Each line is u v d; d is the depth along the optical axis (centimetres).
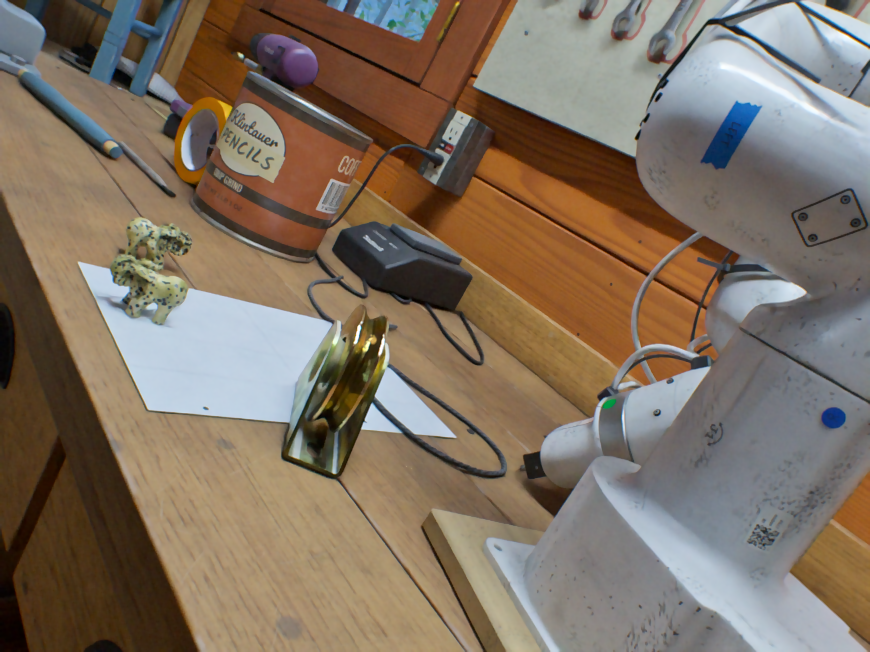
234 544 28.7
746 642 24.7
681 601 26.2
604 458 36.3
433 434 50.6
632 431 44.3
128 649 31.9
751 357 29.6
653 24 82.6
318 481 36.6
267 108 68.6
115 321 41.0
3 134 63.3
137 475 29.5
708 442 29.9
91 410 32.7
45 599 39.2
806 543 29.4
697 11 78.9
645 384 78.5
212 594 25.6
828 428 27.5
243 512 30.9
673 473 30.9
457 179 101.0
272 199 70.7
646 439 43.4
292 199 71.4
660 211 81.2
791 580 33.9
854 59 41.0
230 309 52.4
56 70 106.6
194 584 25.5
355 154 73.8
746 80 28.1
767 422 28.4
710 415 30.3
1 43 88.8
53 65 109.2
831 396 27.3
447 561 34.8
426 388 59.7
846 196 26.6
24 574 41.9
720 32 32.8
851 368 27.0
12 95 78.2
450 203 105.1
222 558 27.5
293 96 81.5
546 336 86.3
